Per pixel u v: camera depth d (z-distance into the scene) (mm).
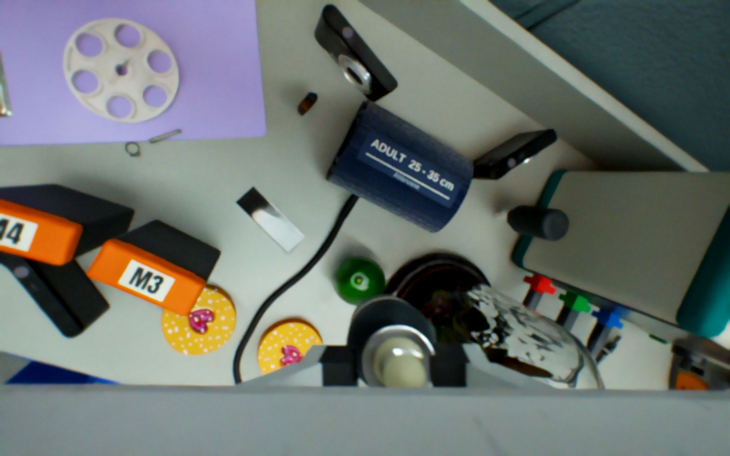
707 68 296
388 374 90
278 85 375
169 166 358
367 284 360
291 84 378
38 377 676
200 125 358
